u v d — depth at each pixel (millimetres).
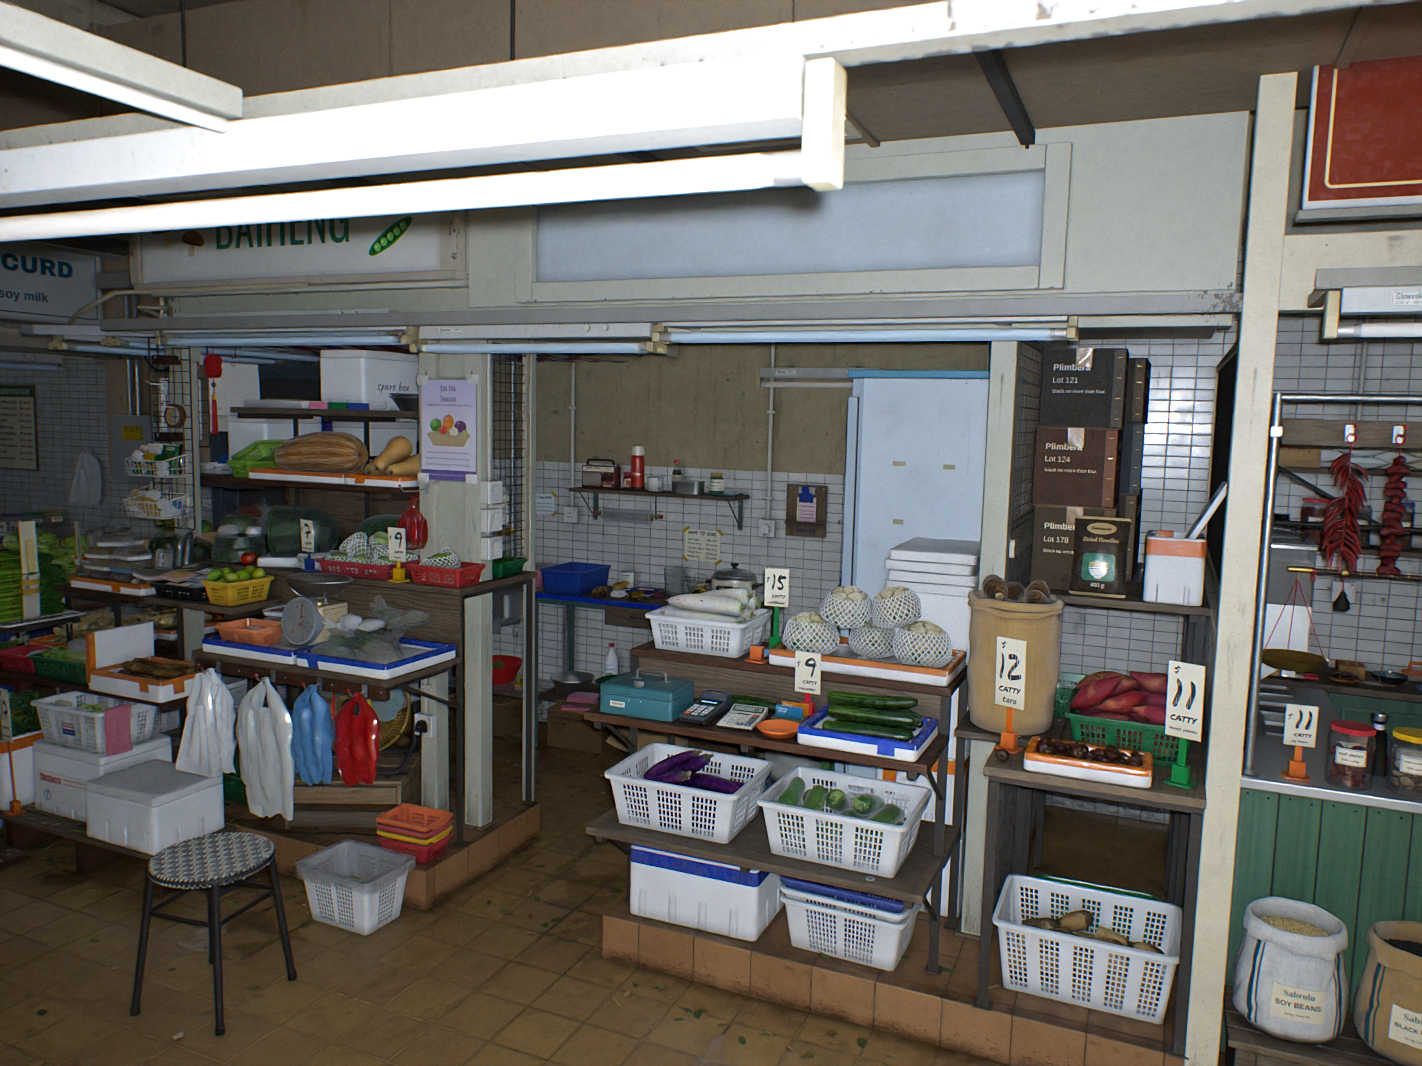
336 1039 2987
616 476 5610
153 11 4143
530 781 4395
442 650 3791
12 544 4509
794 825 3070
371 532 4401
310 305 4263
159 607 4200
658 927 3383
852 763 4049
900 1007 3060
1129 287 2996
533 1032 3044
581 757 5487
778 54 822
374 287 4067
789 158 845
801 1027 3101
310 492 4803
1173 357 4578
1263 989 2718
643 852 3425
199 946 3481
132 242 4506
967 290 3142
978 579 3401
